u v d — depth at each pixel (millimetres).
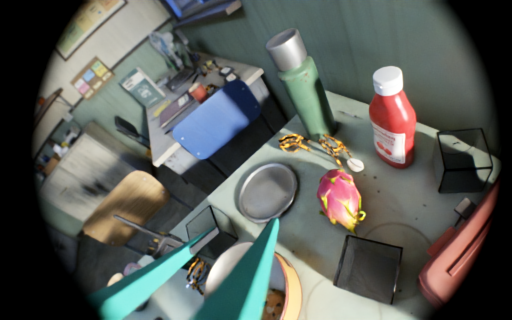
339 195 346
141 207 857
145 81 1421
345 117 547
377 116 334
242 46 989
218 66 1295
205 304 60
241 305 56
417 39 316
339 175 375
